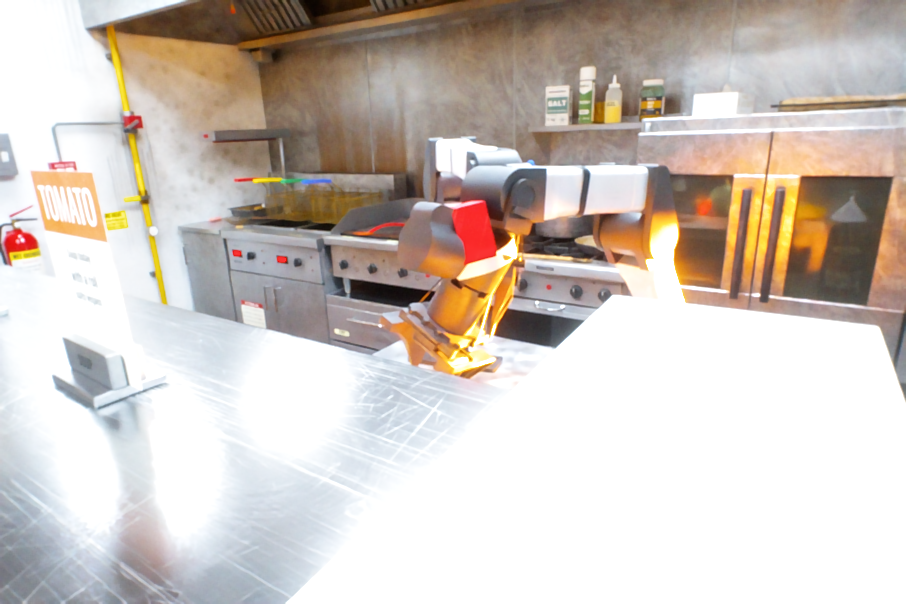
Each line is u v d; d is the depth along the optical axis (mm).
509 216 557
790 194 1626
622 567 126
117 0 2705
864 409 189
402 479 286
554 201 601
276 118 3886
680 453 169
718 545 132
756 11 2218
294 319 3106
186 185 3536
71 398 392
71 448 328
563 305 2193
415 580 125
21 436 343
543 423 189
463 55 2971
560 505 148
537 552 132
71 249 389
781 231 1664
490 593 121
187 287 3641
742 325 270
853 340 247
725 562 127
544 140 2680
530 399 205
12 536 256
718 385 210
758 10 2213
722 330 265
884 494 147
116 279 358
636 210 693
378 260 2706
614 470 162
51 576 231
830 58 2130
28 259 2731
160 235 3441
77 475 301
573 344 255
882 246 1539
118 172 3184
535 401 204
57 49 2852
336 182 3508
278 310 3165
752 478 156
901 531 134
